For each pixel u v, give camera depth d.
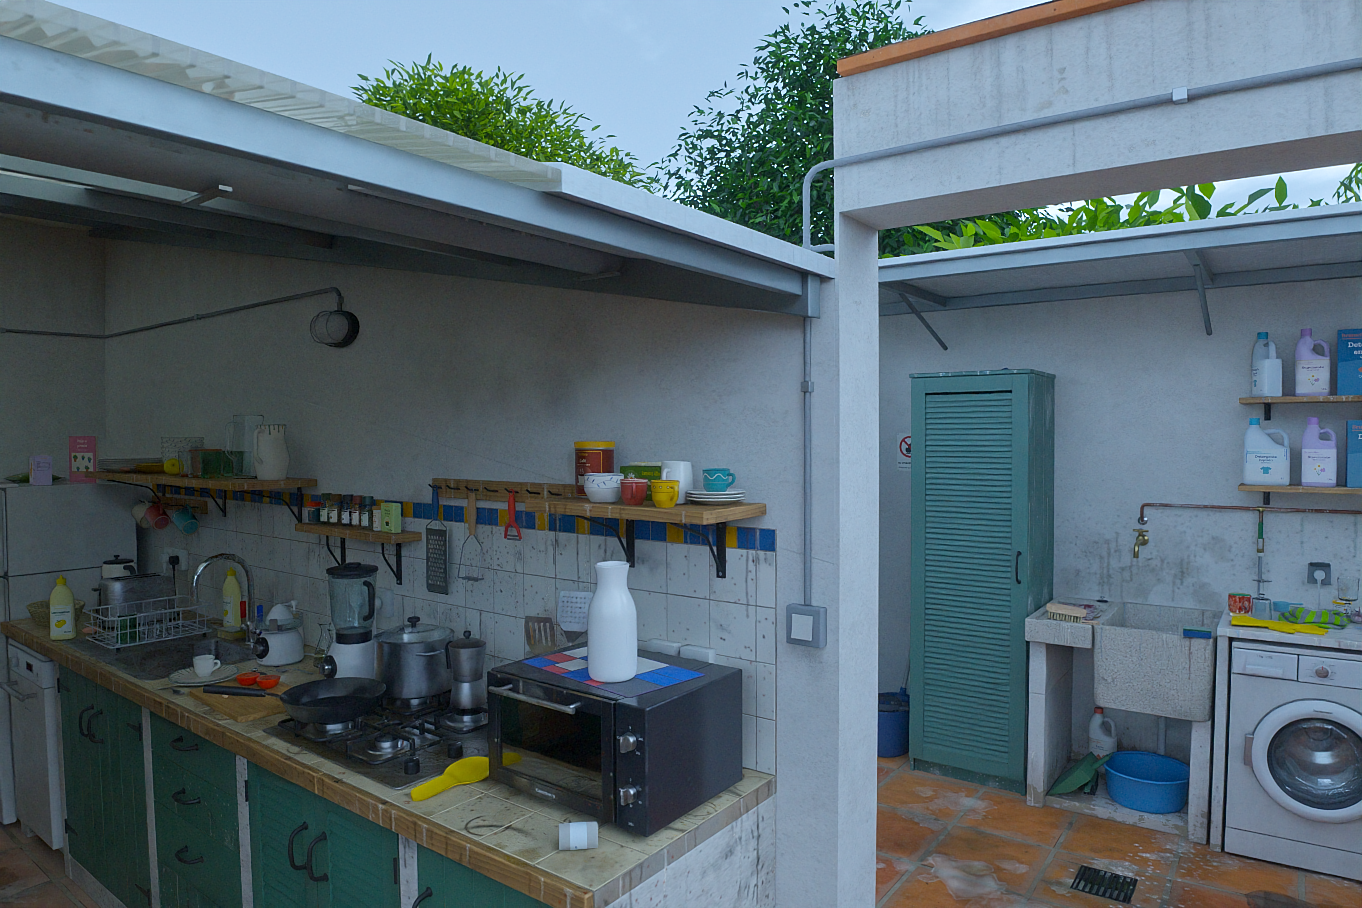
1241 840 3.147
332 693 2.257
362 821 1.812
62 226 3.980
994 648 3.835
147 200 2.291
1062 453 4.109
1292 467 3.541
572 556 2.212
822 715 1.795
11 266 3.826
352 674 2.409
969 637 3.907
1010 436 3.782
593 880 1.419
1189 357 3.770
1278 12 1.283
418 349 2.601
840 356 1.761
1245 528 3.650
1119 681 3.417
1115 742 3.902
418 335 2.600
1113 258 3.074
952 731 3.965
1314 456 3.361
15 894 2.898
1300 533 3.526
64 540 3.533
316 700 2.218
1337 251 3.170
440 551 2.488
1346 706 2.950
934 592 4.001
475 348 2.440
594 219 1.218
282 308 3.090
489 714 1.786
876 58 1.663
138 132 0.766
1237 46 1.319
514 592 2.348
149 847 2.534
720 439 1.938
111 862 2.741
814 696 1.806
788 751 1.846
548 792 1.685
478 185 1.047
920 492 4.031
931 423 4.006
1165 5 1.379
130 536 3.748
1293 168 1.422
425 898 1.684
